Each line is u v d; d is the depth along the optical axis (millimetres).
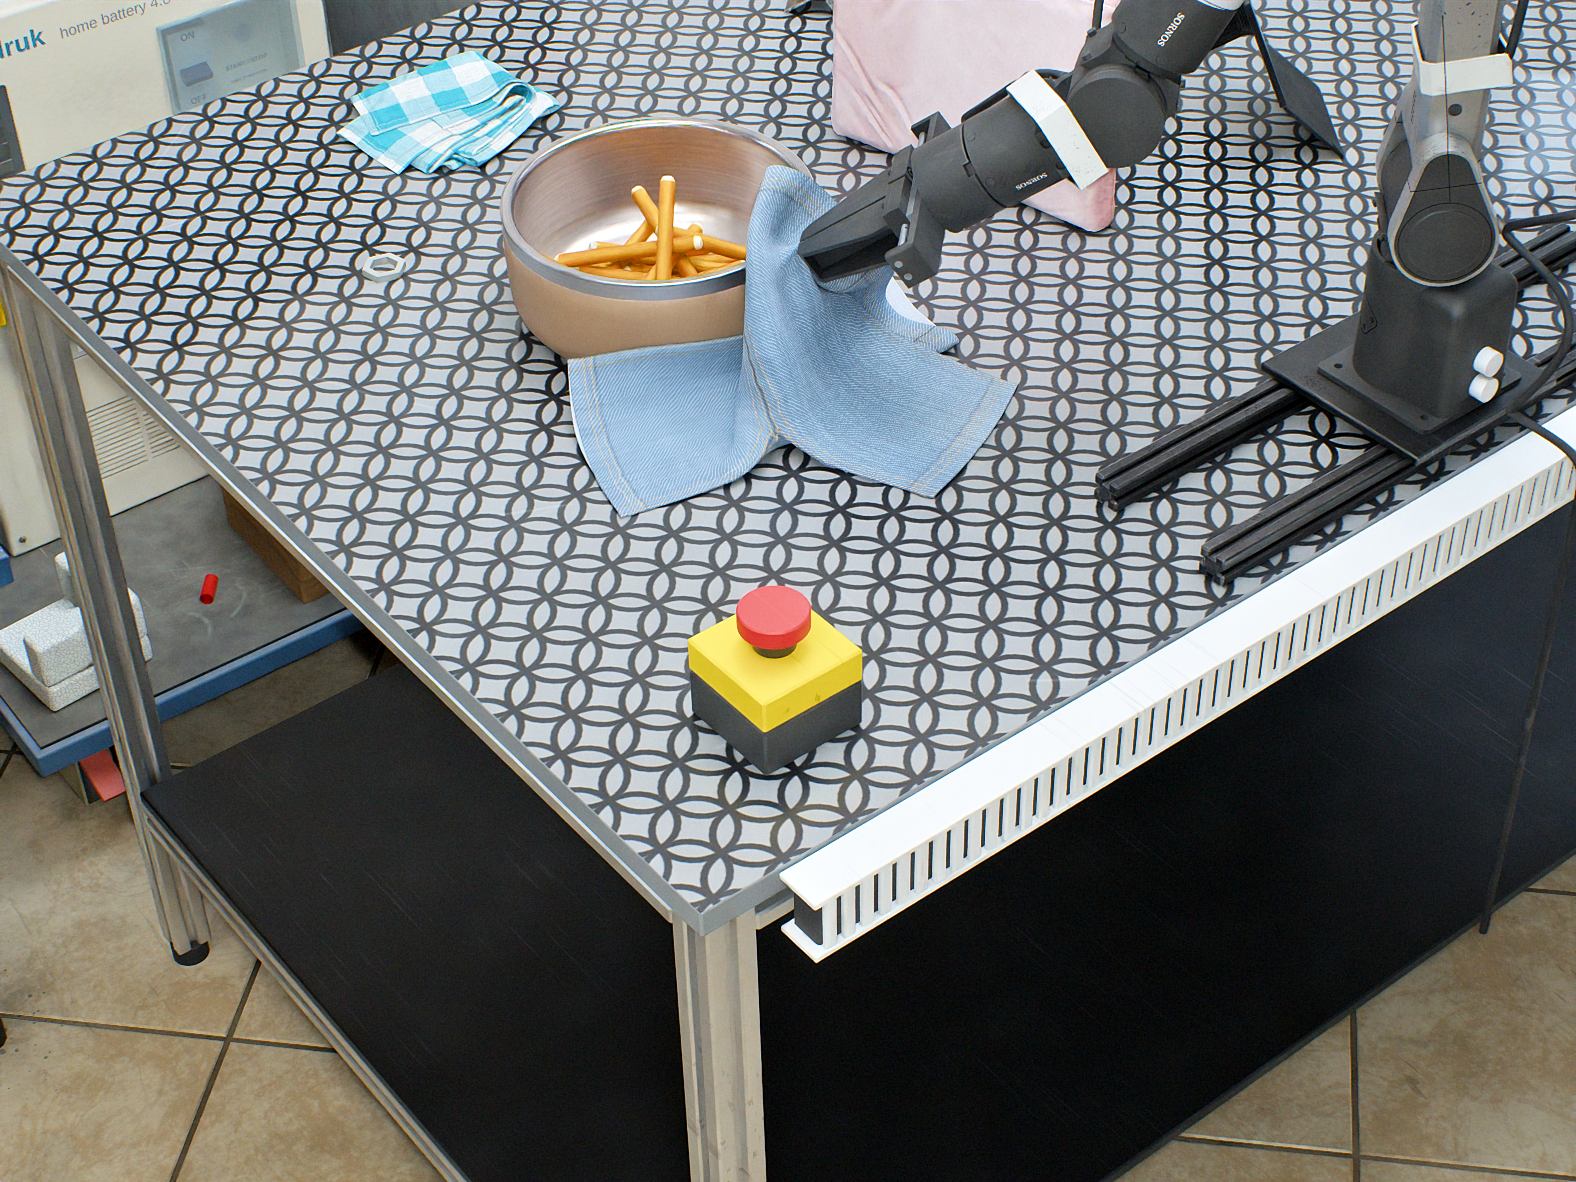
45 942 2413
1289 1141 2210
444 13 2559
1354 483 1565
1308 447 1626
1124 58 1497
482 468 1629
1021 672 1475
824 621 1430
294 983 2087
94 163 1917
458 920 2114
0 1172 2216
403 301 1771
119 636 2144
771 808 1398
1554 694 2286
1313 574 1539
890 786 1409
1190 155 1890
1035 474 1612
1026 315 1742
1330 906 2104
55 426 1989
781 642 1390
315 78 2004
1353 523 1569
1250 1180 2181
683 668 1484
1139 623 1505
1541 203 1832
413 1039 2021
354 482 1621
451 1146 1943
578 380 1650
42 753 2393
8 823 2531
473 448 1645
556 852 2169
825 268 1634
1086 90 1494
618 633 1508
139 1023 2337
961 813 1396
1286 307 1742
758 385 1613
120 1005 2354
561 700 1466
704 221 1807
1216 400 1665
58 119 2374
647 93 1975
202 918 2362
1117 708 1455
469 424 1664
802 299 1638
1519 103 1935
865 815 1393
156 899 2350
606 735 1444
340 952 2091
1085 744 1435
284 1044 2318
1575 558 2425
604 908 2120
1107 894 2119
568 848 2172
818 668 1401
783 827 1387
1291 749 2242
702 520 1585
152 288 1790
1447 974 2346
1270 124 1920
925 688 1467
